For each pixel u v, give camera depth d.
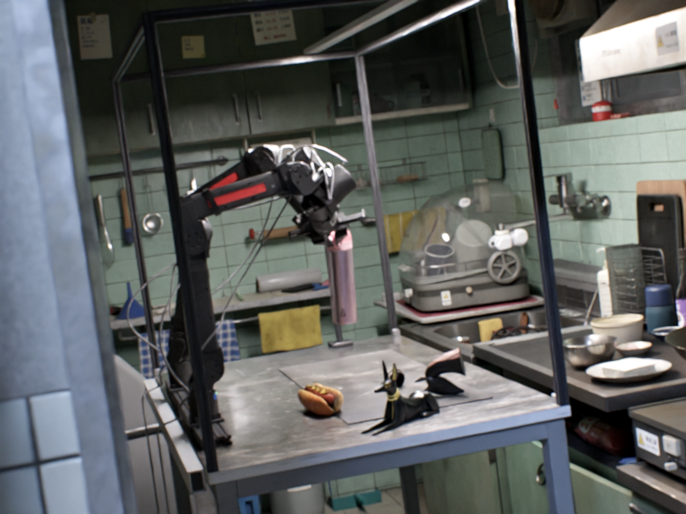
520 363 2.752
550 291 2.192
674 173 3.014
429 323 3.789
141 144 4.067
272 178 2.379
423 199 4.610
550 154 3.780
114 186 4.349
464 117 4.541
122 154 3.099
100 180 4.337
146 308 3.135
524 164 4.007
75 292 0.830
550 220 3.472
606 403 2.313
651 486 2.166
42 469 0.836
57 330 0.834
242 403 2.625
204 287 2.352
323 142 4.511
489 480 3.157
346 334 4.573
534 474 2.899
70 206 0.826
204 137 4.113
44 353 0.833
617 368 2.435
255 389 2.769
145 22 1.990
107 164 4.339
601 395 2.327
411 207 4.602
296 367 2.975
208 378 2.350
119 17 4.027
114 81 3.044
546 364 2.717
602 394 2.330
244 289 4.476
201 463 2.149
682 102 3.076
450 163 4.627
